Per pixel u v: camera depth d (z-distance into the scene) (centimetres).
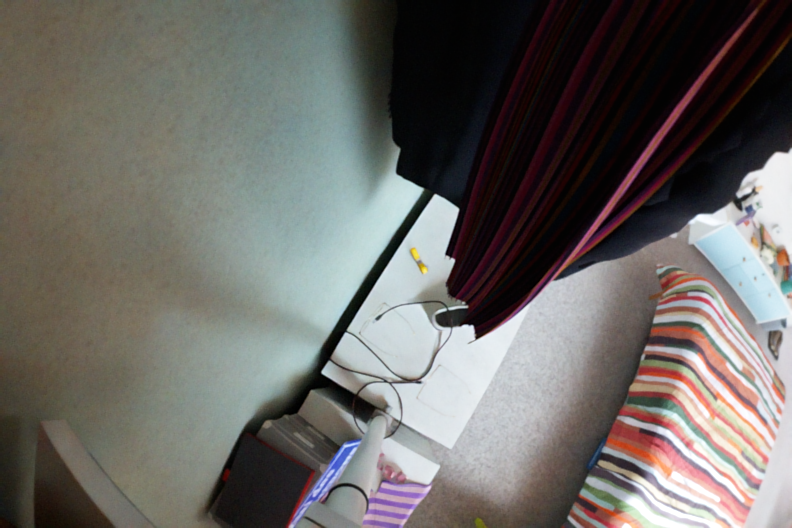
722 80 6.9
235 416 68.2
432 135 50.0
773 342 158.9
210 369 48.6
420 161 57.6
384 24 33.0
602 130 15.2
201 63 17.3
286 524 72.5
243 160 30.9
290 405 110.7
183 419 46.5
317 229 59.1
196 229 30.5
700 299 116.3
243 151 29.9
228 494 73.4
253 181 34.8
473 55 29.8
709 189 19.2
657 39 7.5
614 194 16.1
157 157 20.1
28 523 13.9
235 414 67.7
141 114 15.8
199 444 56.1
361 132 50.7
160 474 44.8
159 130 18.5
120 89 12.4
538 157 24.8
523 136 23.8
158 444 41.3
